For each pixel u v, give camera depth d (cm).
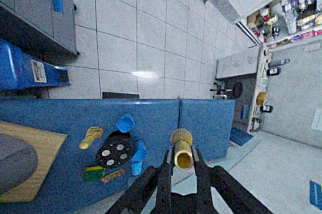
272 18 171.8
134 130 45.1
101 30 80.9
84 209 39.4
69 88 75.7
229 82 193.2
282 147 96.1
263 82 110.7
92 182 38.3
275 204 43.3
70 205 35.1
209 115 65.2
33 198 28.1
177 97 138.3
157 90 119.3
